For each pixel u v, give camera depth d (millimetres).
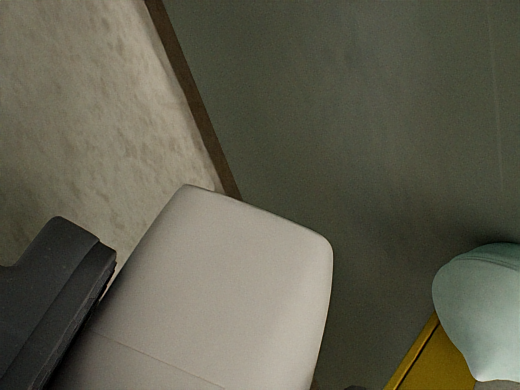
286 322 111
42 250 105
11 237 203
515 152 153
